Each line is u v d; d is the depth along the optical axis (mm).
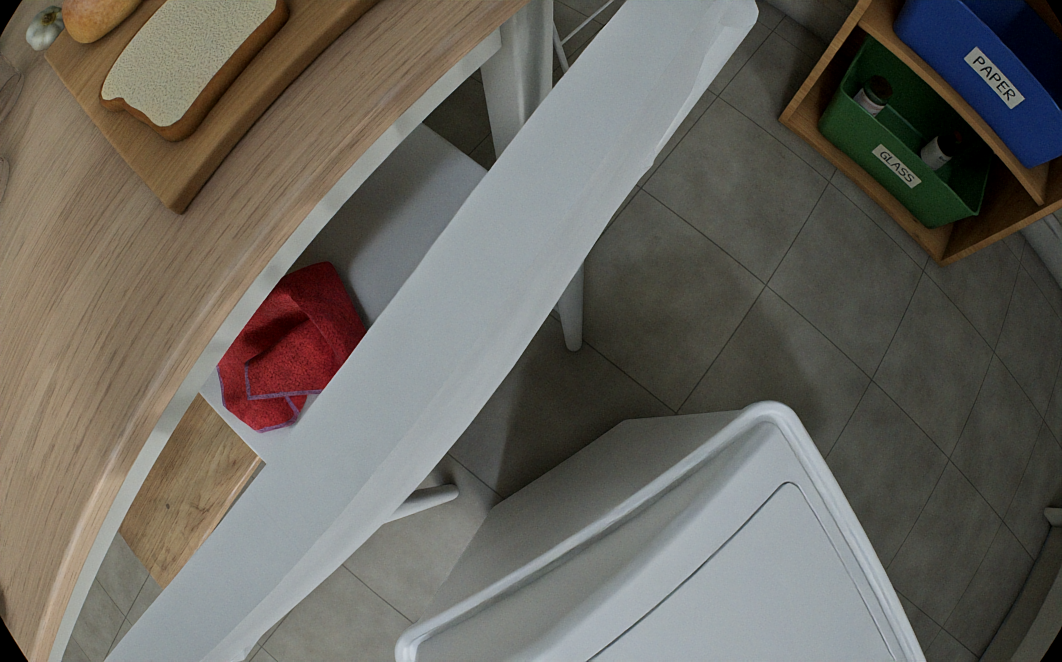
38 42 247
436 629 315
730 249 993
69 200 241
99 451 213
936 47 602
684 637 261
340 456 97
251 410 492
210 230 233
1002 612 813
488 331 105
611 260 993
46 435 214
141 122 230
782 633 274
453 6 253
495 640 270
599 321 973
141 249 232
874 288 975
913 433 917
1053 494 862
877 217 1003
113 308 227
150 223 235
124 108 219
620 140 112
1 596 192
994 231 770
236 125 230
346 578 894
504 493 921
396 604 885
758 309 971
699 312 972
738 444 327
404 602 885
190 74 219
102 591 873
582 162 107
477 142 1042
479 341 104
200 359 294
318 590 889
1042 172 617
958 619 825
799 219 1003
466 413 151
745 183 1018
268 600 98
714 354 958
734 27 147
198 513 686
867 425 925
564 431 939
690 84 175
